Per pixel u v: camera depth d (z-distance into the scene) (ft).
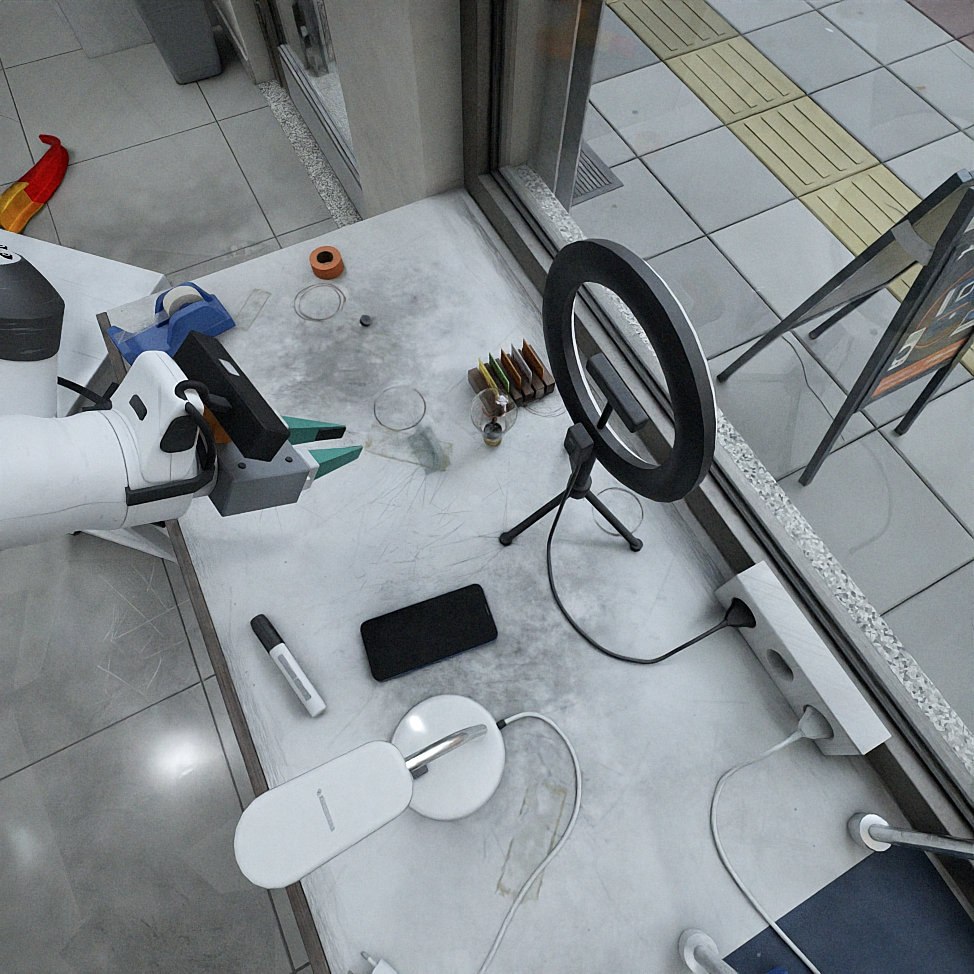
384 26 2.839
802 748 2.254
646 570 2.519
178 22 6.724
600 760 2.225
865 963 1.995
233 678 2.316
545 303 1.848
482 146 3.050
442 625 2.379
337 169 6.445
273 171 6.740
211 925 3.954
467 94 2.886
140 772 4.306
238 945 3.913
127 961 3.872
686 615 2.446
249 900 4.011
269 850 1.356
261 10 6.461
